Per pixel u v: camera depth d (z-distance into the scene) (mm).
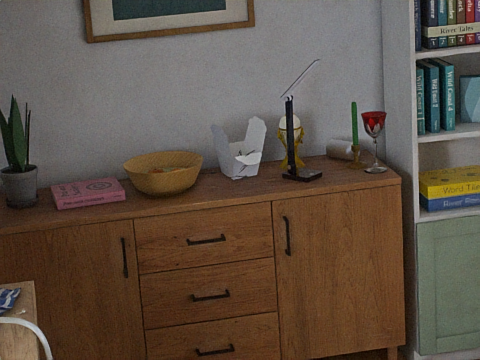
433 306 4099
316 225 3851
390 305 3988
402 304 3996
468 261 4086
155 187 3789
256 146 4006
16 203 3812
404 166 4053
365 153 4176
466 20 3910
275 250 3846
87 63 3967
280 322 3923
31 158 4020
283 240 3842
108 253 3735
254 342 3925
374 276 3945
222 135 3914
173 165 3997
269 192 3797
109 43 3963
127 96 4026
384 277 3953
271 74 4106
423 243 4023
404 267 4199
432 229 4014
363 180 3853
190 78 4052
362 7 4104
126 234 3729
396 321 4009
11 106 3804
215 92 4084
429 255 4040
